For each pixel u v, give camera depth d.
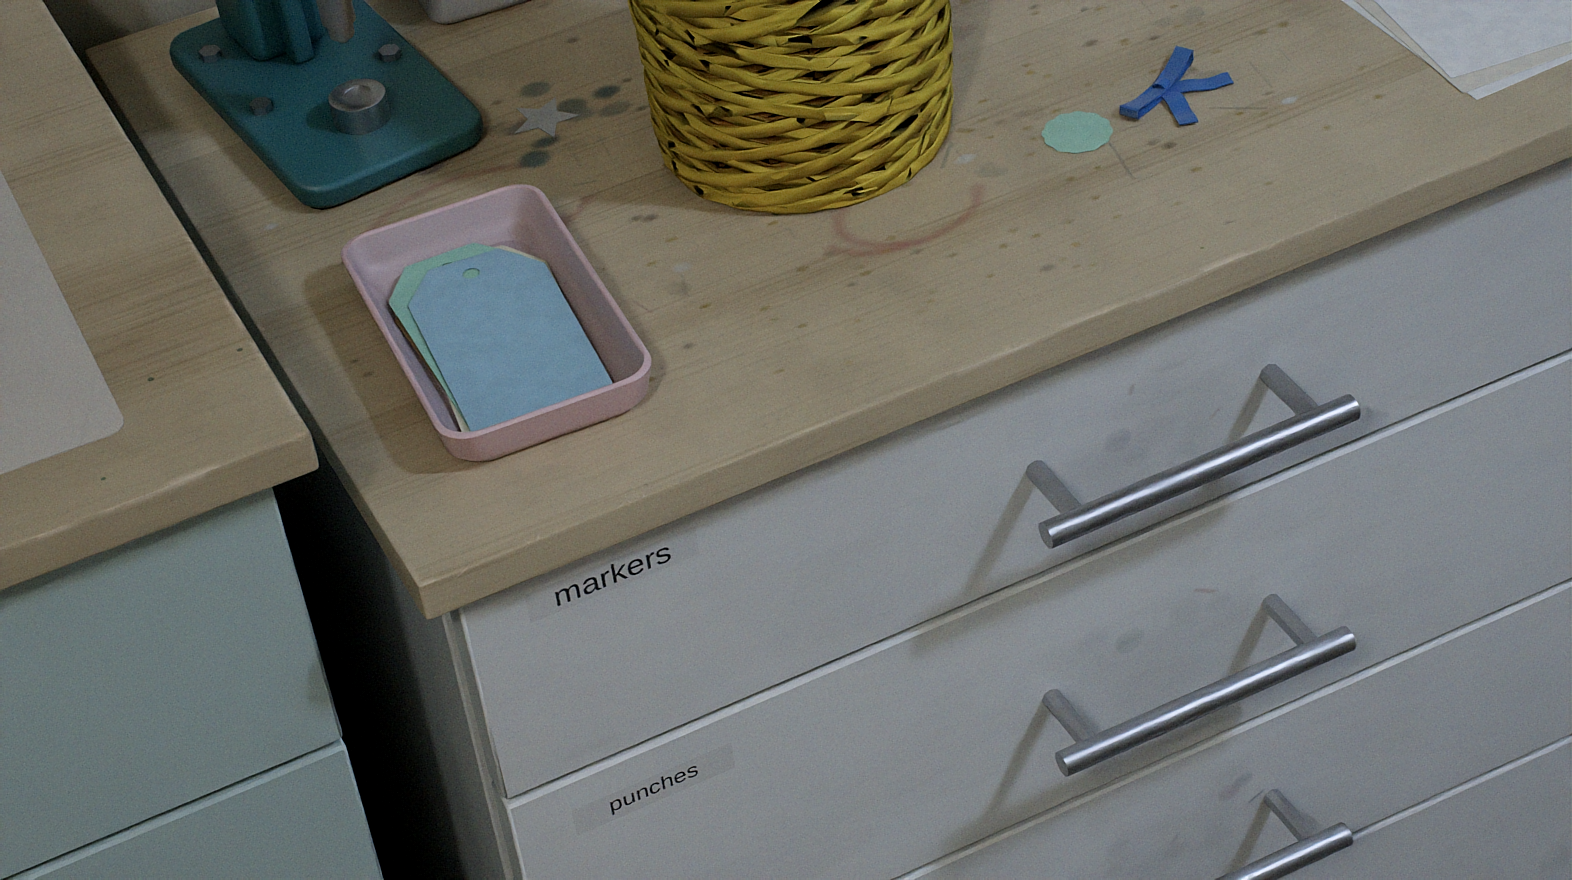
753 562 1.073
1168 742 1.233
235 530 0.988
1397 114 1.128
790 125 1.092
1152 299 1.069
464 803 1.160
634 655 1.073
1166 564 1.171
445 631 1.053
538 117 1.182
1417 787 1.326
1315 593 1.221
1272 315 1.119
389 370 1.078
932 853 1.206
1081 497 1.129
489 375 1.060
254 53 1.205
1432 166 1.103
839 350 1.062
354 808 1.080
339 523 1.186
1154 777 1.242
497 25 1.233
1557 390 1.215
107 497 0.950
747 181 1.113
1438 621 1.266
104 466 0.961
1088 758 1.157
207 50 1.212
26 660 0.980
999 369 1.056
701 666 1.090
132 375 0.993
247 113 1.183
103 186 1.072
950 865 1.216
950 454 1.086
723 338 1.073
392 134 1.163
